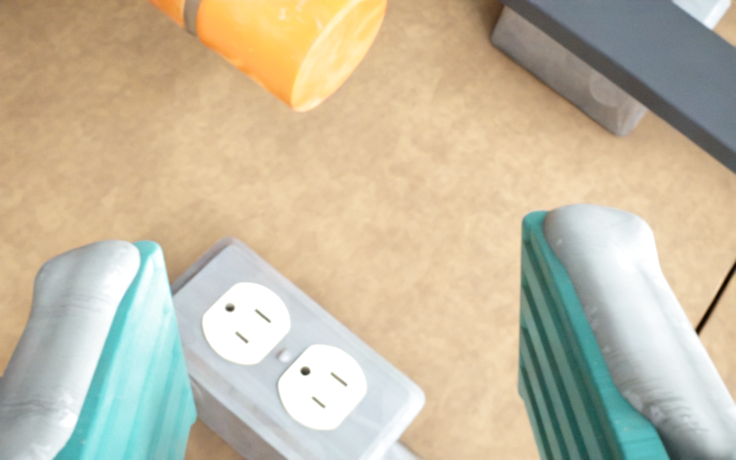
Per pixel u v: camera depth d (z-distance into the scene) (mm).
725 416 72
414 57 531
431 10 554
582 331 83
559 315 88
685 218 513
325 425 356
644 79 166
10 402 79
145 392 91
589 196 506
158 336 99
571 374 81
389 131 500
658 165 529
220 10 376
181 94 484
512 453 420
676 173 529
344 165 482
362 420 361
